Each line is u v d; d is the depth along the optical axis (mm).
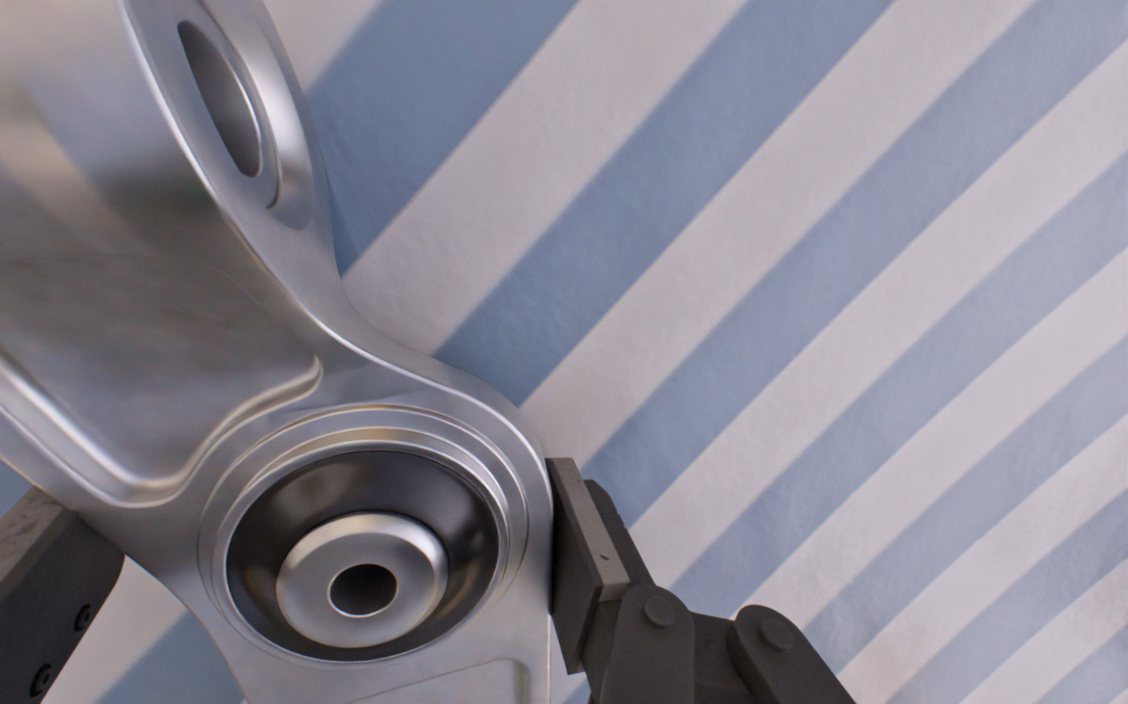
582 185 110
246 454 81
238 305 74
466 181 104
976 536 165
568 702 149
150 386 80
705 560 146
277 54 85
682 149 112
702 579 147
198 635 119
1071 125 131
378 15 94
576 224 112
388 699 106
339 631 80
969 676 182
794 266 126
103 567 89
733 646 83
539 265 112
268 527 79
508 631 102
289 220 80
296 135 89
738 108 112
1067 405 157
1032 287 143
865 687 173
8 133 53
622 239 115
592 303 117
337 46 94
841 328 134
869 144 121
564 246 112
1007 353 148
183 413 82
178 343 77
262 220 67
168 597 115
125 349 77
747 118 113
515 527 94
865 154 122
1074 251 142
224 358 80
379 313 108
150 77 52
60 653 81
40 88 51
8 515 78
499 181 106
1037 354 150
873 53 116
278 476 78
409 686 106
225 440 80
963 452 155
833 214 124
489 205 107
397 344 91
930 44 118
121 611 114
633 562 97
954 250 135
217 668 122
